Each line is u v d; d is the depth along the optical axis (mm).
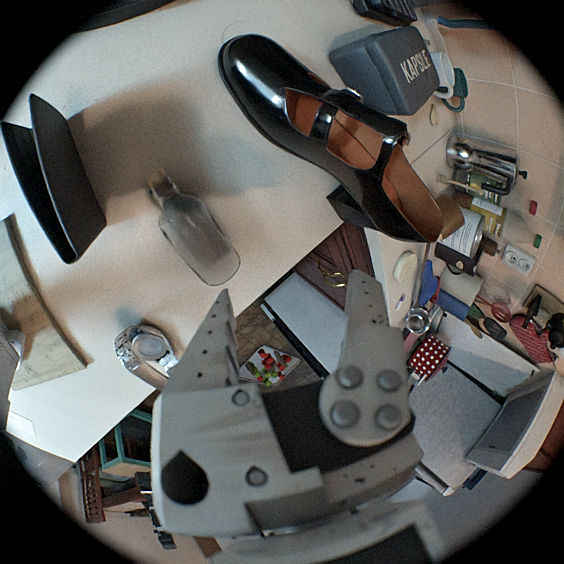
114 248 139
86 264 127
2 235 54
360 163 181
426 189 156
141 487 641
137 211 139
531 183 226
